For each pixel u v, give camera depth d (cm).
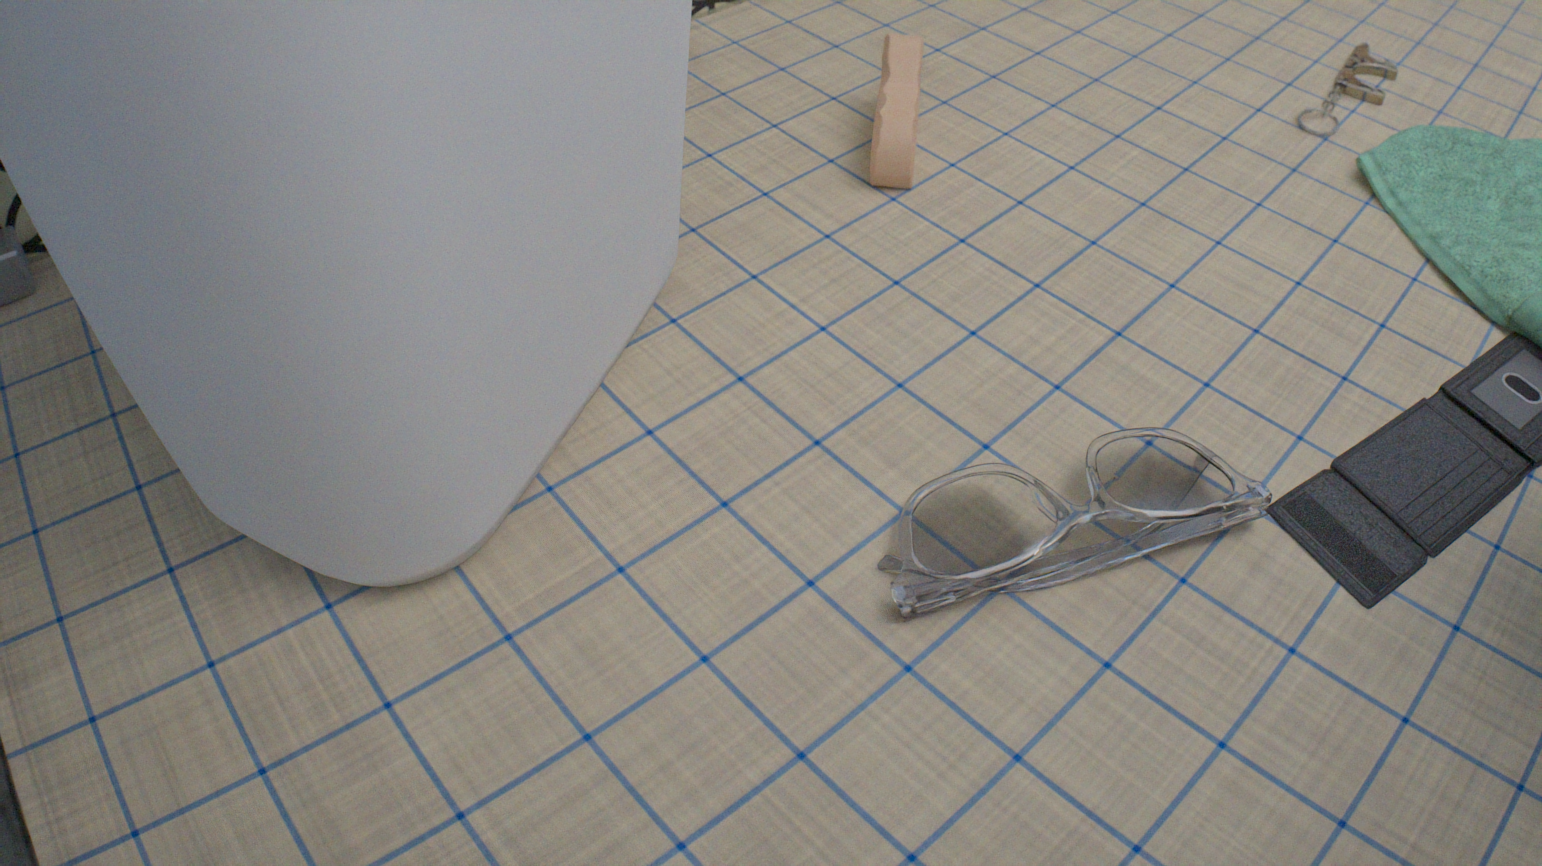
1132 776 26.0
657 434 38.8
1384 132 59.1
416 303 26.0
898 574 33.2
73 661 26.3
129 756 23.8
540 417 34.5
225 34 19.5
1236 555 33.3
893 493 36.5
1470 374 40.0
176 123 20.0
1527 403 38.1
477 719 27.3
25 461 33.4
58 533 30.7
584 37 32.1
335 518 27.7
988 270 48.2
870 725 28.0
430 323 26.8
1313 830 23.6
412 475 28.1
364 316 24.6
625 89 36.0
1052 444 38.6
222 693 26.6
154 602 29.1
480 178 27.8
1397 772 24.9
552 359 34.5
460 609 30.9
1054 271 48.2
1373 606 30.7
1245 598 31.6
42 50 19.8
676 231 44.9
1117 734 27.4
